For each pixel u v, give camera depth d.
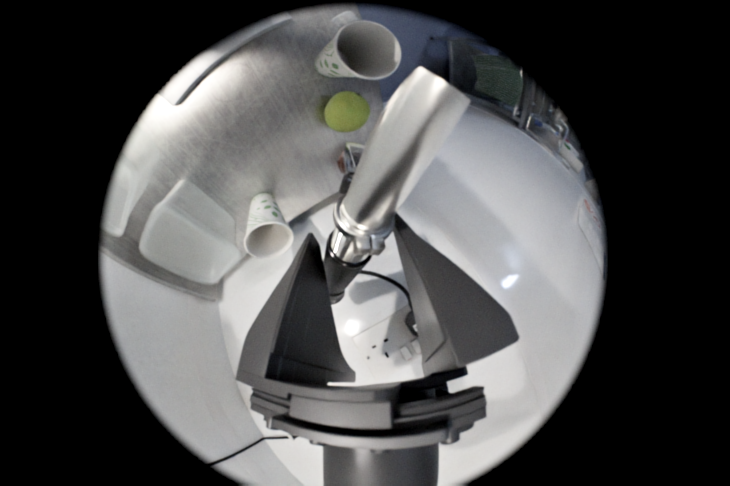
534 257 0.187
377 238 0.062
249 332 0.051
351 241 0.068
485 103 0.472
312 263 0.084
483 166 0.313
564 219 0.165
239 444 0.092
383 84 0.652
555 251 0.163
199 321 0.239
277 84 0.108
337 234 0.073
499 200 0.261
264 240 0.251
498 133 0.380
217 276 0.324
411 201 0.313
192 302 0.245
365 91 0.165
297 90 0.129
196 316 0.237
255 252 0.223
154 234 0.134
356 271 0.097
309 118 0.177
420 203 0.305
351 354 0.223
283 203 0.288
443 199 0.299
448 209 0.286
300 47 0.066
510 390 0.108
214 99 0.075
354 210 0.055
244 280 0.342
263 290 0.314
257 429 0.164
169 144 0.072
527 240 0.205
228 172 0.177
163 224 0.142
